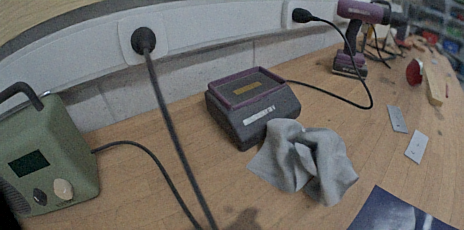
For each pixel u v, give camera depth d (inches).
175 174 8.21
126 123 11.16
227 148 10.50
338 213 6.39
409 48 32.87
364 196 7.02
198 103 14.61
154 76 5.88
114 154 8.26
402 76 20.51
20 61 2.96
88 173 5.03
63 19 6.00
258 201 7.32
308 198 7.42
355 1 16.53
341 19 25.69
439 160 7.60
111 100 10.49
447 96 14.79
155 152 9.35
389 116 13.11
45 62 4.82
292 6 17.02
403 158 8.82
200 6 11.74
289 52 23.72
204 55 15.37
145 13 8.70
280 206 7.06
